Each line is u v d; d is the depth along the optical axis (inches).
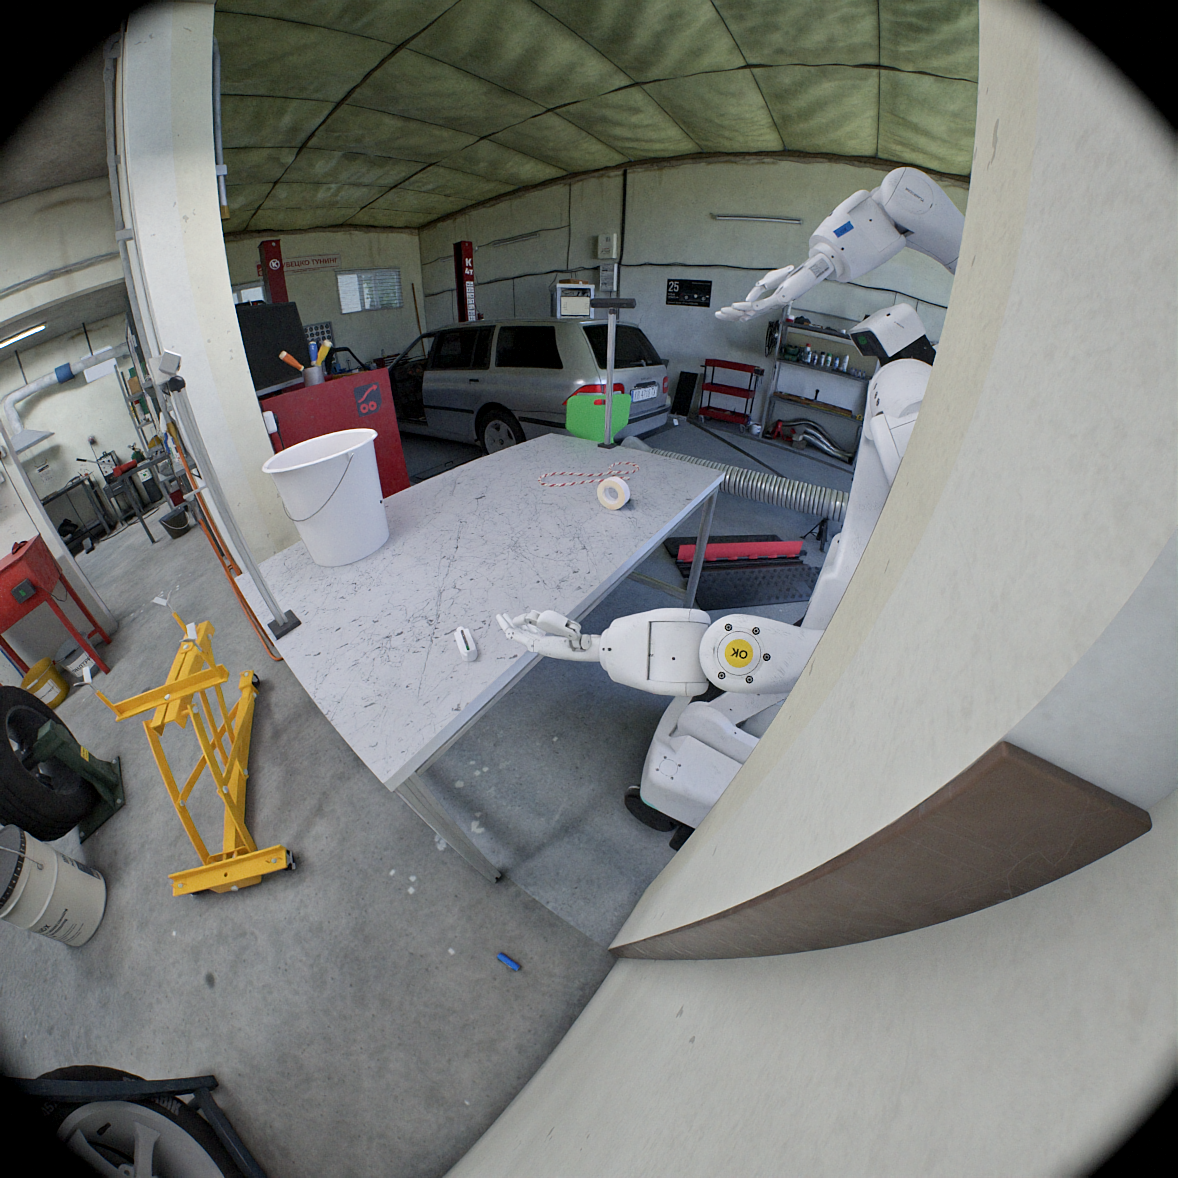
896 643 4.03
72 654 44.21
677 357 211.47
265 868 30.74
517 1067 21.98
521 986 28.59
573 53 54.51
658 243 172.22
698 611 16.40
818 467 159.57
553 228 194.62
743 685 14.52
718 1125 2.56
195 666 36.40
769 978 4.83
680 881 13.49
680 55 52.27
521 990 28.26
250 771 43.37
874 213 10.69
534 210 191.07
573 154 131.28
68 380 74.25
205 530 35.12
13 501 30.30
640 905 27.88
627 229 174.70
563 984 29.01
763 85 61.35
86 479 98.58
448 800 44.80
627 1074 6.64
